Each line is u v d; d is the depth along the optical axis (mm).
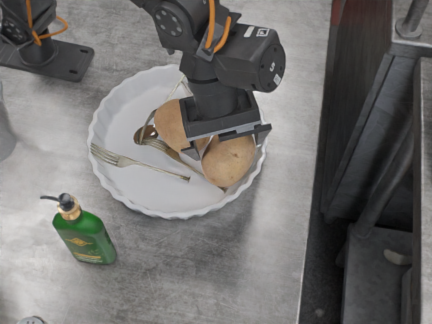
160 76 917
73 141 883
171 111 821
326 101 1971
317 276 1649
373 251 1415
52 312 745
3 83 943
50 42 933
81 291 760
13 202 829
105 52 976
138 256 785
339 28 1853
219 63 622
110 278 769
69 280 768
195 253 787
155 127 844
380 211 1286
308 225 808
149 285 764
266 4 1032
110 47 981
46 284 765
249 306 749
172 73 918
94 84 940
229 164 777
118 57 970
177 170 847
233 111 702
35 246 793
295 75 947
